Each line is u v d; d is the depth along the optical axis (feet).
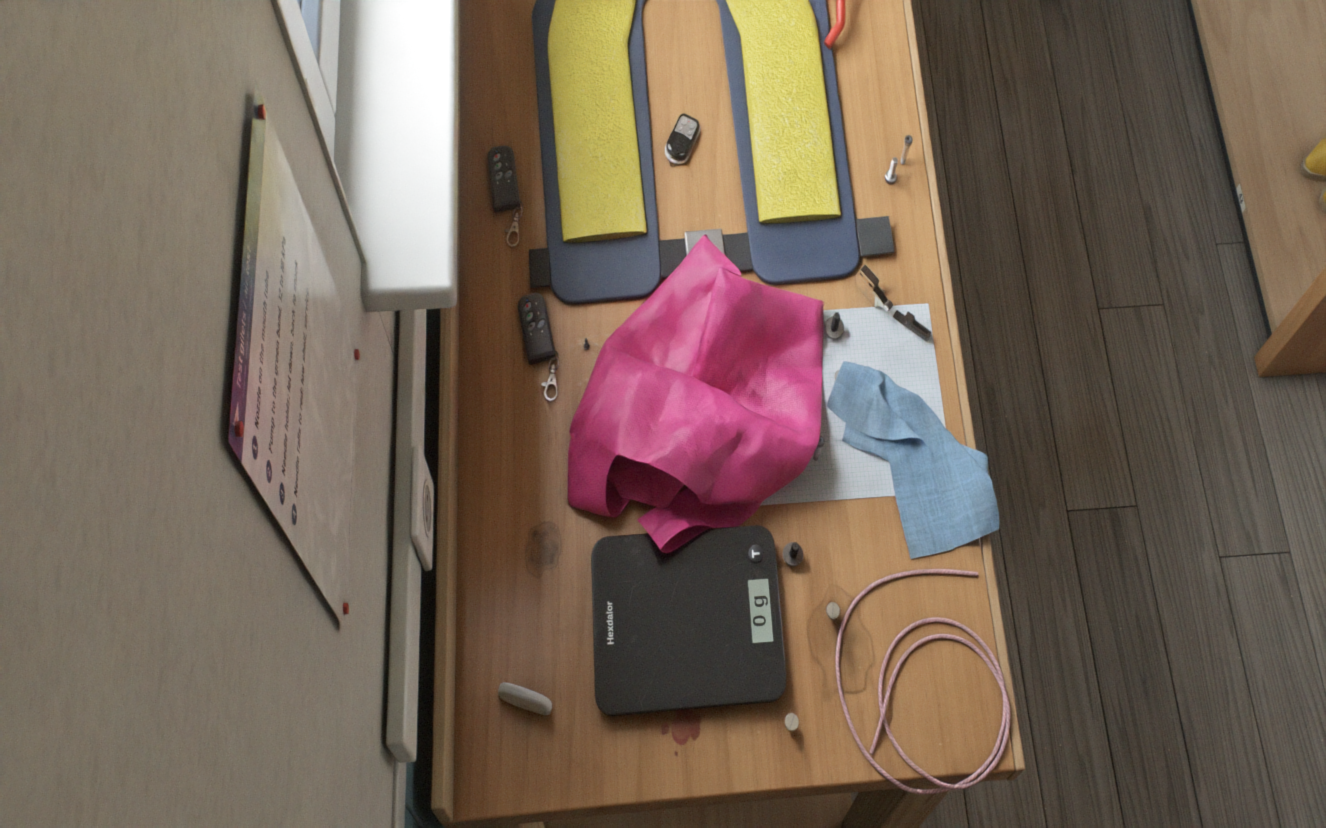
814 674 4.496
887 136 5.349
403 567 3.861
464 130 5.253
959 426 4.877
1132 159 8.996
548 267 5.000
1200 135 9.095
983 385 8.297
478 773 4.316
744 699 4.391
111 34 1.942
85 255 1.807
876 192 5.246
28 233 1.643
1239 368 8.432
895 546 4.686
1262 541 7.996
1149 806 7.366
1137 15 9.460
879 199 5.234
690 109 5.350
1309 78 8.898
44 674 1.633
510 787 4.305
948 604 4.615
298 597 2.844
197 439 2.229
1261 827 7.357
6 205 1.591
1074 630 7.724
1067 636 7.708
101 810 1.786
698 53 5.456
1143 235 8.771
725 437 4.514
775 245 5.100
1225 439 8.239
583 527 4.652
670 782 4.336
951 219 8.749
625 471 4.646
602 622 4.465
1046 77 9.221
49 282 1.693
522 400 4.826
